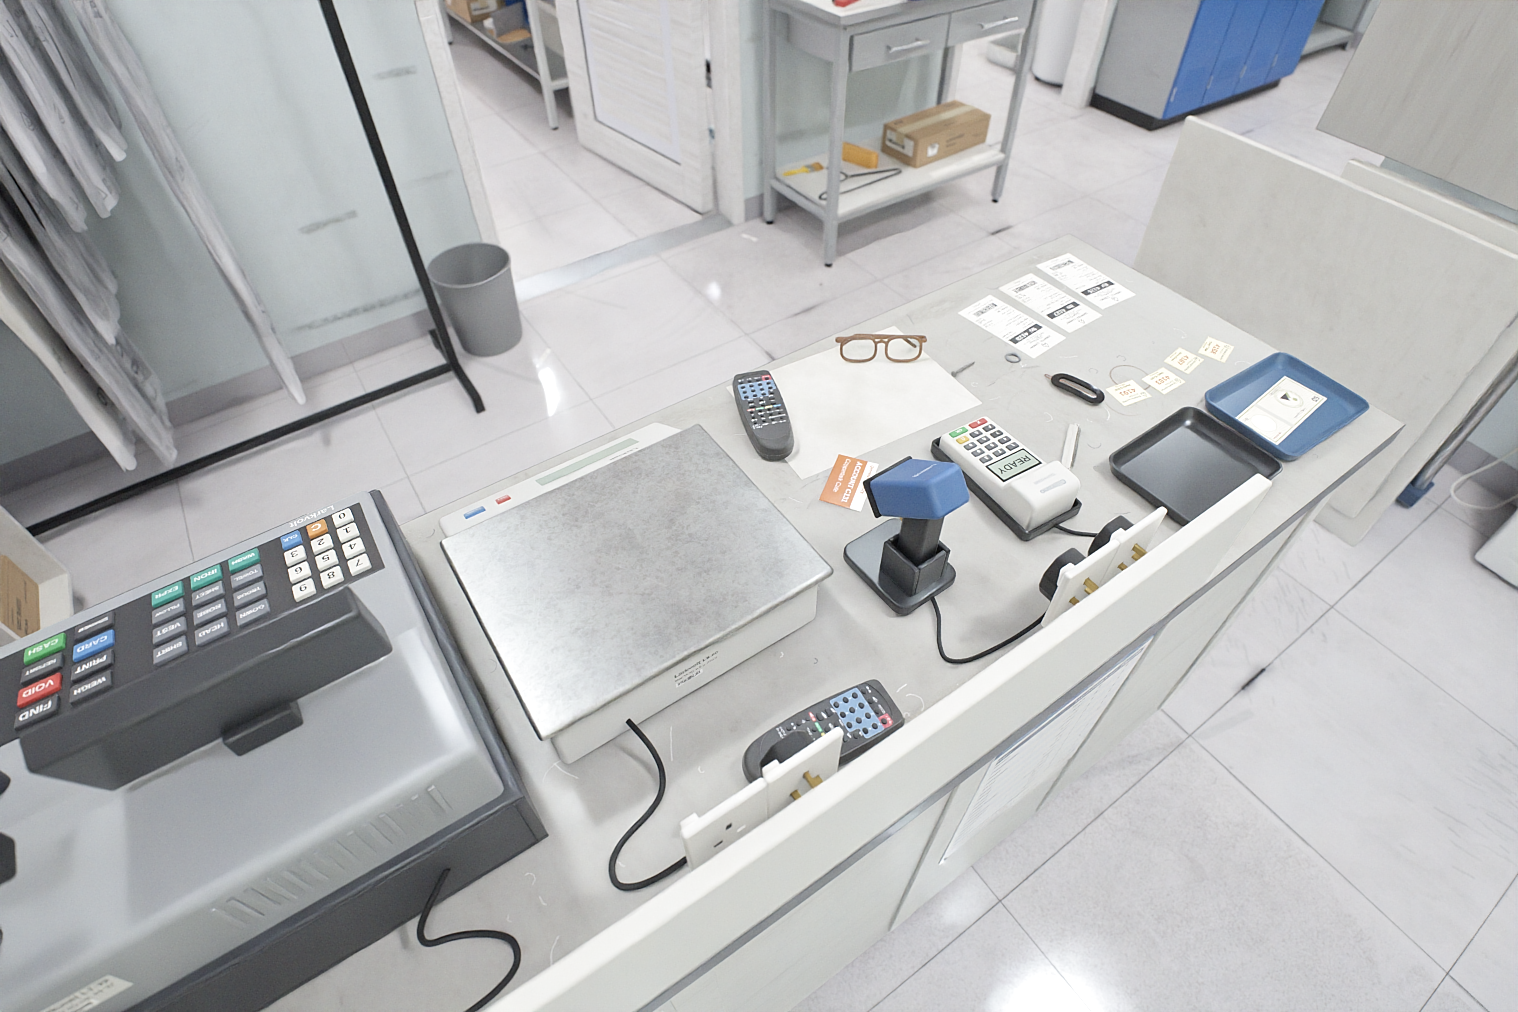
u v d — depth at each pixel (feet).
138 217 6.739
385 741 1.879
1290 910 4.834
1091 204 10.981
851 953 4.220
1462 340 5.352
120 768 1.656
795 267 9.923
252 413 8.197
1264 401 3.584
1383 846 5.077
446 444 7.829
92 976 1.576
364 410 8.197
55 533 7.097
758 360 8.661
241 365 8.066
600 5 10.175
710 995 2.677
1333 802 5.291
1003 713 2.273
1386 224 5.457
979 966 4.680
